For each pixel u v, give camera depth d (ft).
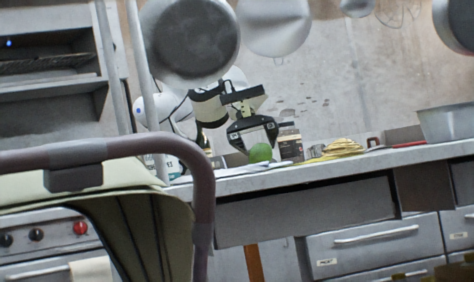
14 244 13.087
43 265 13.128
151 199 5.011
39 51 16.296
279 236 8.345
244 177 7.577
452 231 15.379
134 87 16.893
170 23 7.817
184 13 7.853
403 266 15.035
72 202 5.810
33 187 4.431
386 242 14.970
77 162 4.216
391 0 18.756
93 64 15.498
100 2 8.284
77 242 13.377
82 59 15.876
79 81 15.042
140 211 5.201
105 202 5.577
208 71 7.961
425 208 9.351
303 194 8.453
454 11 8.729
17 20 14.798
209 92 9.925
